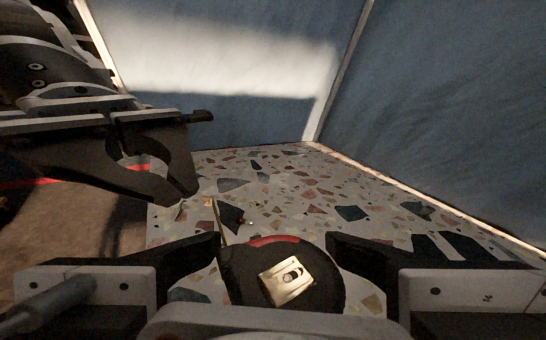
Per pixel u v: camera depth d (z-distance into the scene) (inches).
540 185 16.01
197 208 17.84
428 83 20.98
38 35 4.54
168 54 19.75
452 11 17.81
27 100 3.35
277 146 35.39
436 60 20.05
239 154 30.40
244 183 22.58
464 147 19.50
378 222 18.26
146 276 2.02
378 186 24.75
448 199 22.28
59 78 3.67
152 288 2.11
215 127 28.47
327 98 32.93
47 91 3.52
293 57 25.46
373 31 24.73
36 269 2.13
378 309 11.17
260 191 21.34
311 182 24.19
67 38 4.97
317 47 25.87
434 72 20.32
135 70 19.54
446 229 18.19
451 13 17.91
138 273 2.02
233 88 25.45
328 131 37.08
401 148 25.52
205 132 28.70
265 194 20.89
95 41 16.28
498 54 16.27
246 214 17.67
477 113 18.07
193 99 24.18
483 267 2.05
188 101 23.97
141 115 4.28
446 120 20.43
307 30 23.52
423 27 20.00
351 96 30.13
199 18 18.75
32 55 3.71
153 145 4.73
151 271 2.11
